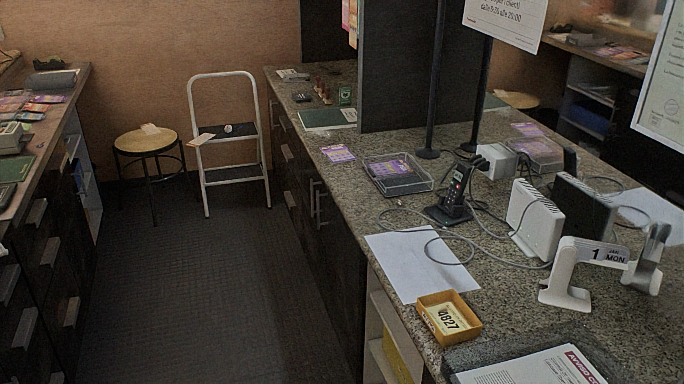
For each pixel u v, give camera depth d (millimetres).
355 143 2002
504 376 1007
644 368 1031
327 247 1984
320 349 2133
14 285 1364
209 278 2533
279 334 2206
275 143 2999
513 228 1449
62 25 2761
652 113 1036
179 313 2314
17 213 1484
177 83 3099
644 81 1036
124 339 2171
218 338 2183
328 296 2103
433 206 1562
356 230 1472
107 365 2046
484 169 1610
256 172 3042
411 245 1406
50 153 1890
